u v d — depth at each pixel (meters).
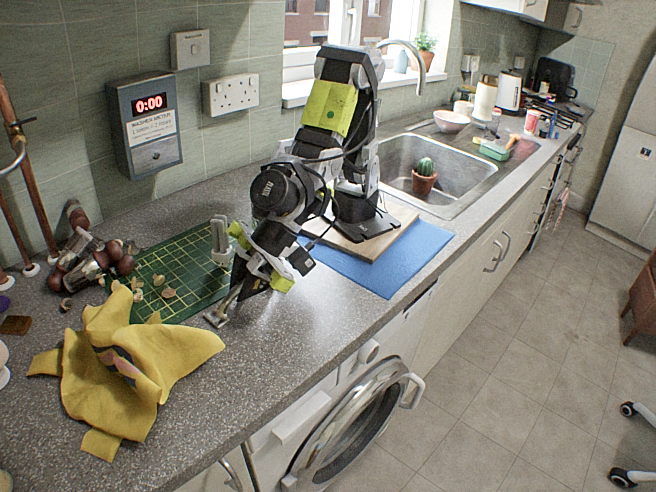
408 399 1.506
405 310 0.820
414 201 0.952
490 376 1.601
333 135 0.570
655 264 1.689
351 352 0.604
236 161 1.044
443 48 1.612
